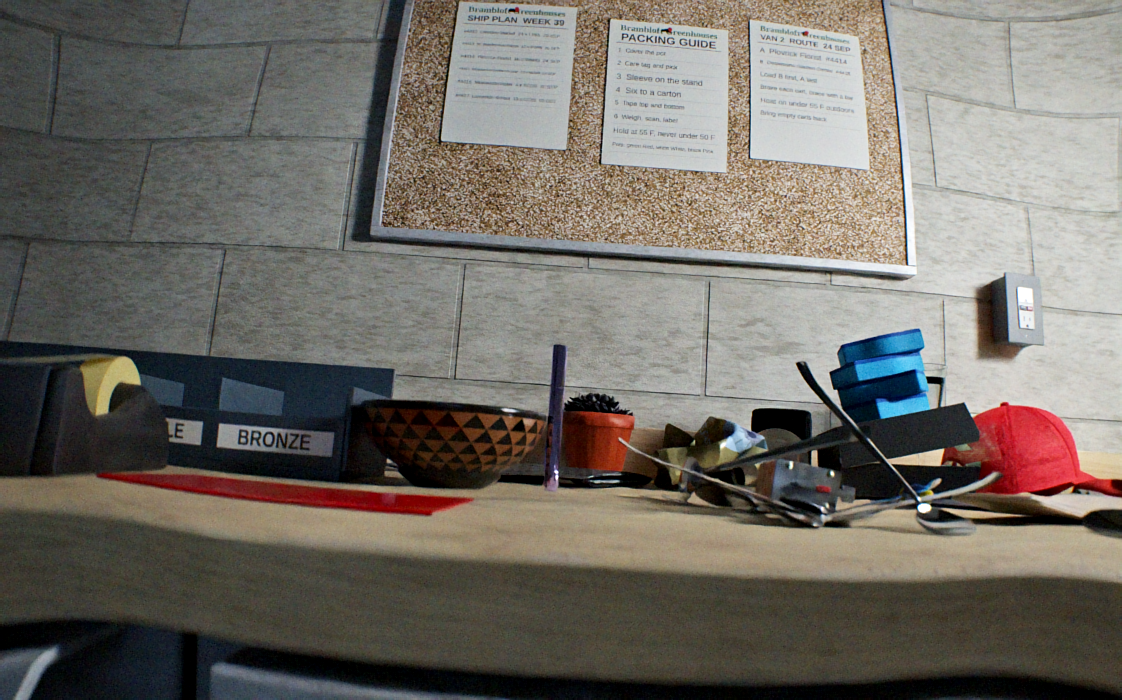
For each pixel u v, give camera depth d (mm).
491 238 1030
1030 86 1129
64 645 199
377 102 1080
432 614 201
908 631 204
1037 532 337
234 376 601
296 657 217
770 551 245
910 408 793
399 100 1064
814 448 421
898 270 1041
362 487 431
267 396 564
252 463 469
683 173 1059
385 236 1028
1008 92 1125
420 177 1045
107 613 197
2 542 199
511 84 1071
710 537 279
